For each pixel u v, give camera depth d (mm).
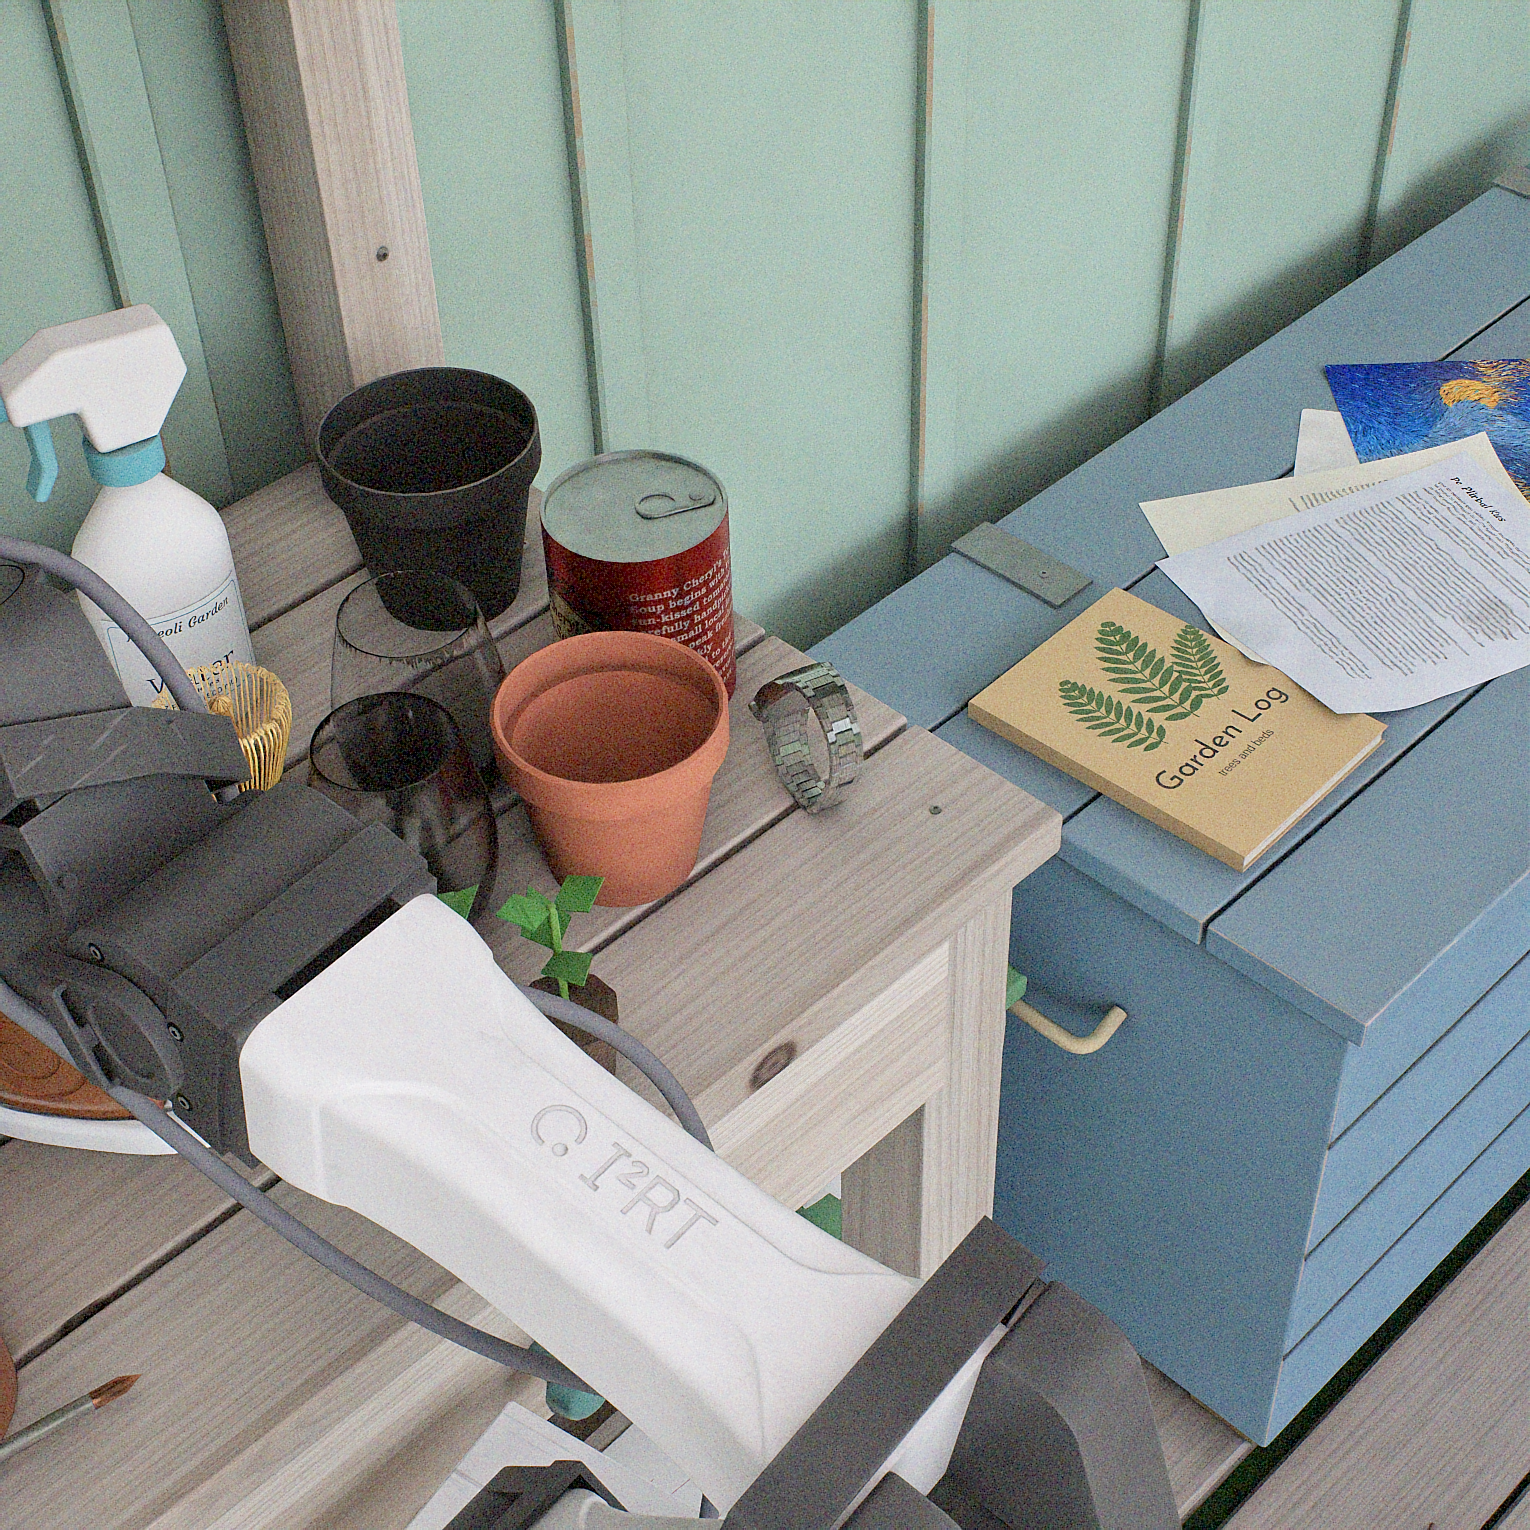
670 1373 523
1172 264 1947
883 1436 501
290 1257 945
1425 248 2062
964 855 1098
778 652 1207
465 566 1190
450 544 1175
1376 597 1717
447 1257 572
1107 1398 520
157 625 1114
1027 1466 534
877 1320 524
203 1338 919
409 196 1225
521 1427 959
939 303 1731
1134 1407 529
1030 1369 516
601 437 1540
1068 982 1660
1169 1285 1765
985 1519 563
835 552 1809
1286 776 1566
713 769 1034
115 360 1037
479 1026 566
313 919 578
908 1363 512
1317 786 1558
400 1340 920
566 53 1361
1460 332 1966
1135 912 1563
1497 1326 1908
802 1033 1035
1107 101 1784
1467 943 1494
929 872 1091
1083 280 1877
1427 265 2042
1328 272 2164
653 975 1049
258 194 1229
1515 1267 1948
